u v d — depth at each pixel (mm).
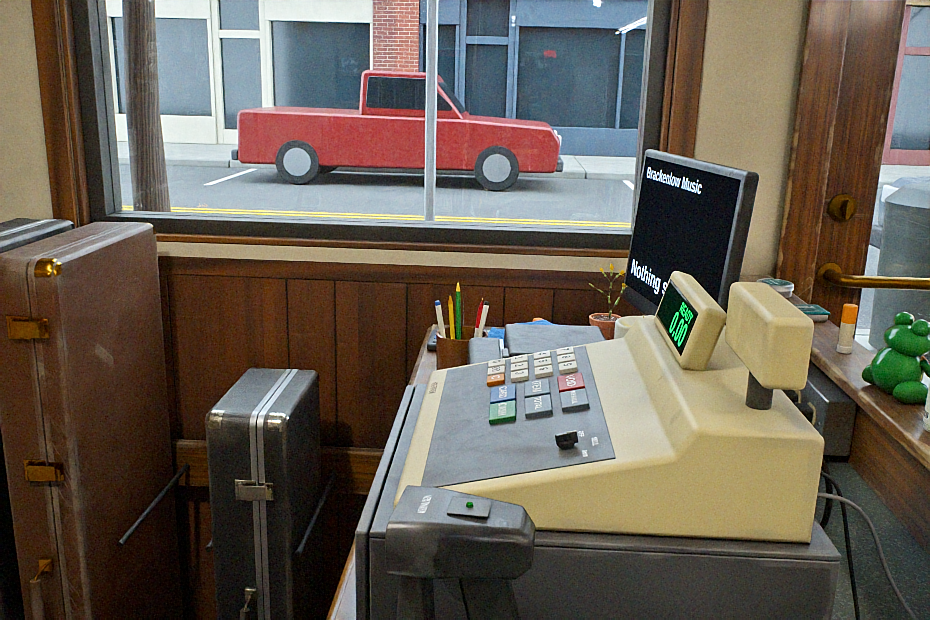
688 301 853
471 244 1740
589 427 769
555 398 854
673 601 704
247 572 1483
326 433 1848
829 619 701
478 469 731
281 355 1806
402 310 1766
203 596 1972
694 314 817
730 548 691
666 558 694
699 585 699
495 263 1729
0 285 1300
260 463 1426
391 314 1769
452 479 722
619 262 1715
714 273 1240
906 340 951
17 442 1368
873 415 954
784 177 1654
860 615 782
